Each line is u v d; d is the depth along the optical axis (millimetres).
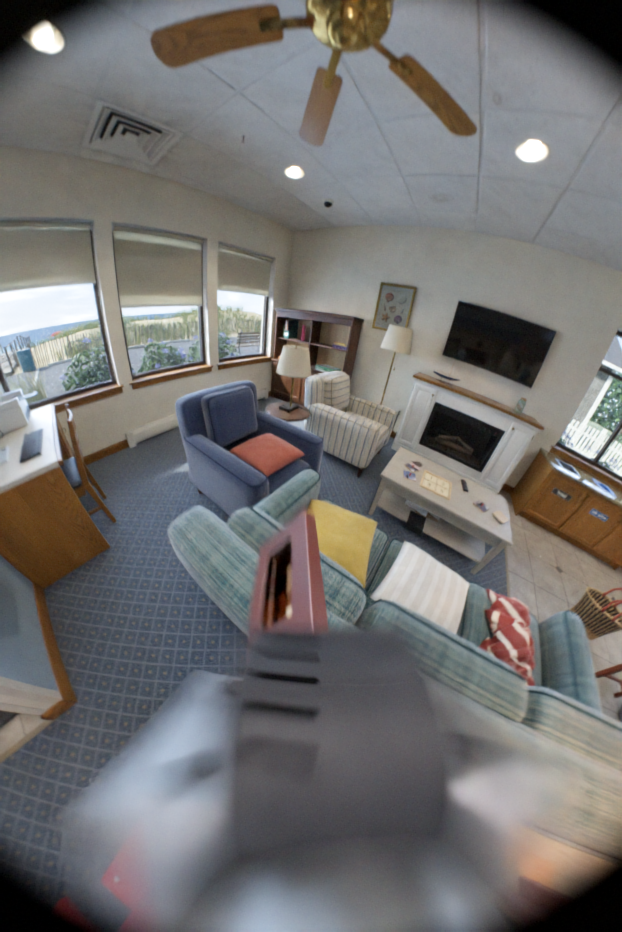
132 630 931
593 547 1525
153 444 2379
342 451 2254
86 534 1116
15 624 549
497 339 1865
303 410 2182
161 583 1189
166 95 467
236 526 639
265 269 2760
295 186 1488
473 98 367
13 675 385
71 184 779
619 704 521
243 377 3344
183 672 839
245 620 453
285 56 344
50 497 873
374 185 1308
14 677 383
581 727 199
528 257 1364
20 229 725
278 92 534
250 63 369
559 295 1339
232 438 1635
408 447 2805
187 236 1774
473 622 782
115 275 1425
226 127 765
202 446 1404
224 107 610
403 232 1955
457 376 2233
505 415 1918
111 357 1810
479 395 2192
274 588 212
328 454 2634
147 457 2171
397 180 1170
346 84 465
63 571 1024
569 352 1486
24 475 732
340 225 2261
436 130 616
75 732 485
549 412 1830
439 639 409
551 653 594
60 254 1034
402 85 416
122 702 654
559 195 646
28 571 827
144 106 497
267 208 1967
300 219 2223
